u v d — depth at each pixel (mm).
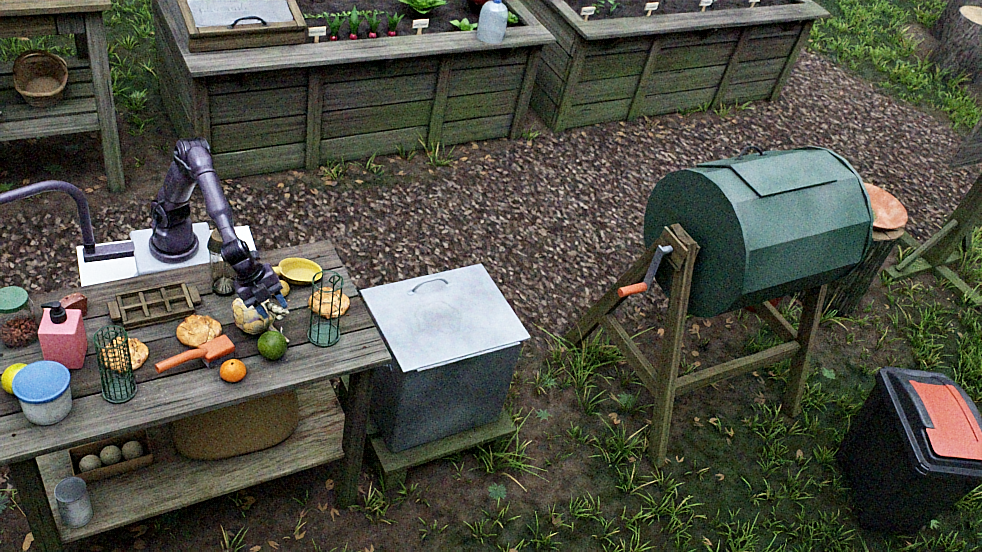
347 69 3651
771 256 2604
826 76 5557
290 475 2762
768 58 4945
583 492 2921
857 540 2984
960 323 3964
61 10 2934
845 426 3363
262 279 1977
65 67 3381
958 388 2910
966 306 4065
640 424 3180
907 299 4017
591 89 4423
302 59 3440
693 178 2673
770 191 2615
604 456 3045
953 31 5708
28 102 3338
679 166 4480
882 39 6154
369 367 2214
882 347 3738
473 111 4148
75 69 3590
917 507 2893
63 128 3283
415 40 3715
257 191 3727
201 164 2005
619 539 2815
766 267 2614
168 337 2152
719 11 4517
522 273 3659
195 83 3345
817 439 3289
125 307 2161
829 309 3792
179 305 2219
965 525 3116
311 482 2758
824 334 3734
